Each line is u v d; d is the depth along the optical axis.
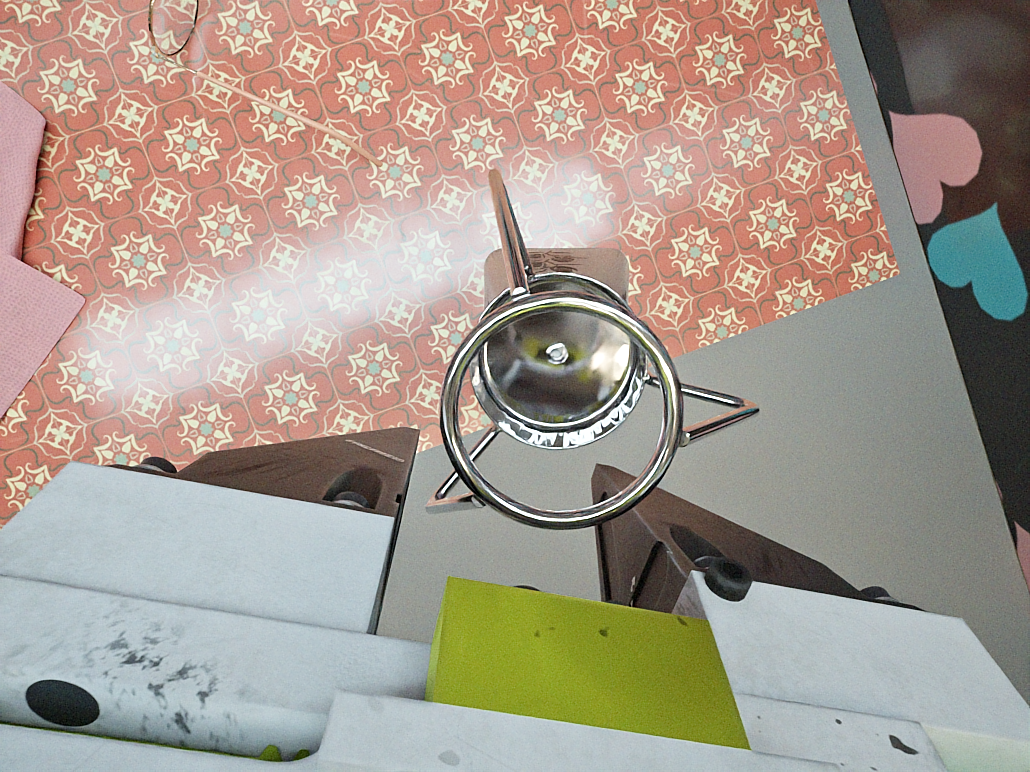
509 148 0.427
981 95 0.369
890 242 0.449
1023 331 0.398
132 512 0.081
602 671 0.062
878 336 0.453
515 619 0.065
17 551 0.073
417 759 0.051
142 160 0.410
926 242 0.448
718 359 0.445
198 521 0.082
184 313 0.416
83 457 0.416
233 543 0.080
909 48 0.405
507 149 0.426
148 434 0.419
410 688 0.068
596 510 0.103
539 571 0.444
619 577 0.126
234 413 0.422
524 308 0.098
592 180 0.432
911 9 0.394
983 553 0.468
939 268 0.445
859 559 0.461
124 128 0.408
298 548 0.082
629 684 0.061
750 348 0.447
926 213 0.439
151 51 0.377
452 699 0.056
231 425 0.422
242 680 0.064
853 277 0.449
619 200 0.434
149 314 0.415
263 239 0.418
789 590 0.096
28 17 0.400
